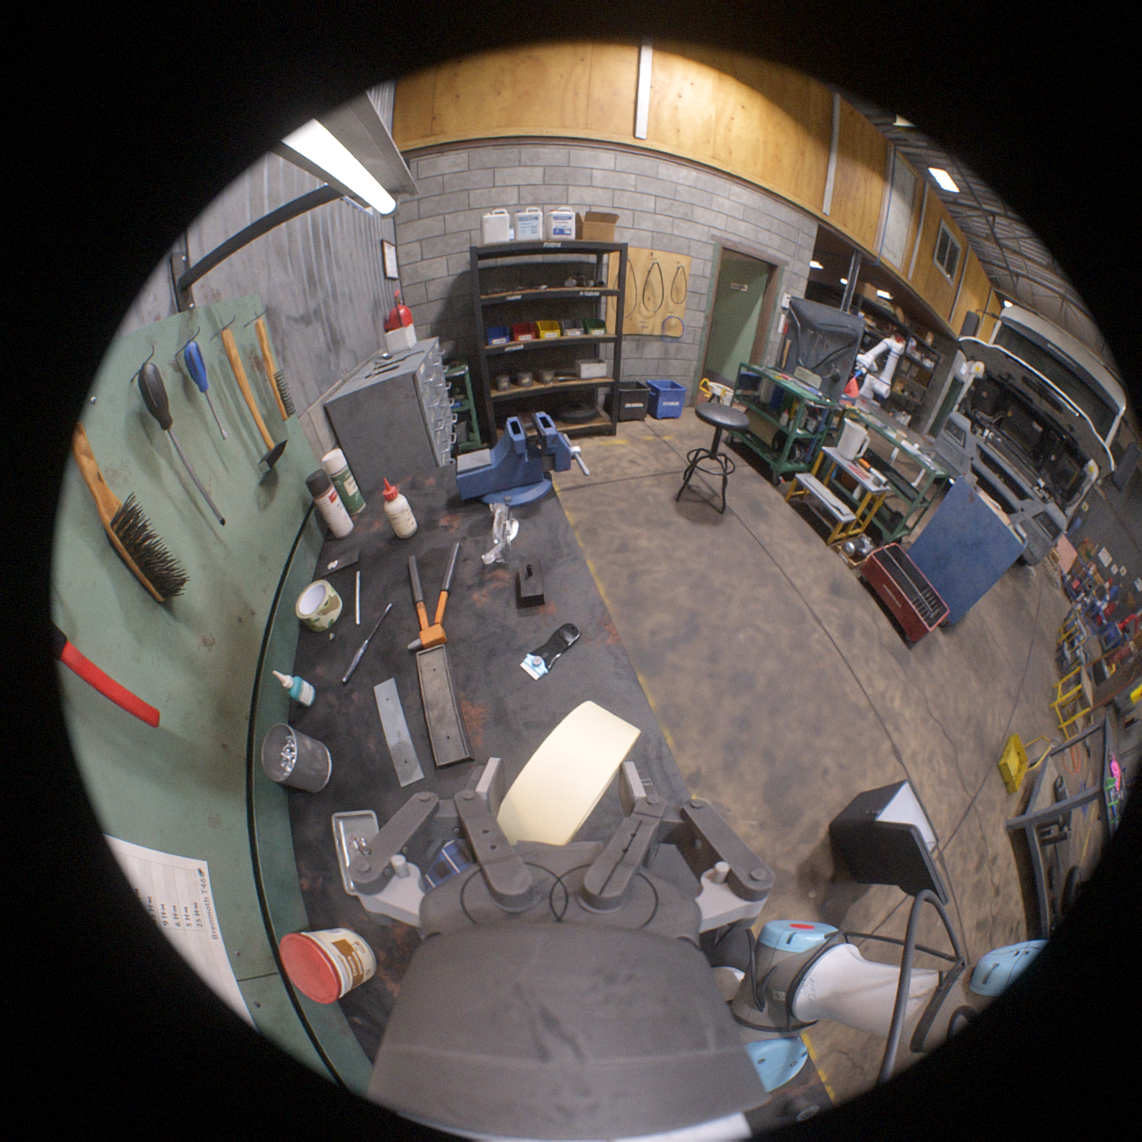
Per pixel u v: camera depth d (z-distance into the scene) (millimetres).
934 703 1332
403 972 198
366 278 880
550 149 889
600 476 2421
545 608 613
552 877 78
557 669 541
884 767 1149
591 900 66
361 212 558
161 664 141
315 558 657
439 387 1314
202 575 247
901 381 3854
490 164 890
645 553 1941
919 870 466
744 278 2583
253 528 392
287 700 433
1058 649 1453
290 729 331
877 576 1743
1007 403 1567
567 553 700
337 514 666
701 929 65
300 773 312
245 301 200
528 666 537
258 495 406
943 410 5159
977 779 967
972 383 1974
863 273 2665
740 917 68
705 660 1534
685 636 1611
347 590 615
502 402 2772
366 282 893
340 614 575
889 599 1677
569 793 140
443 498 815
